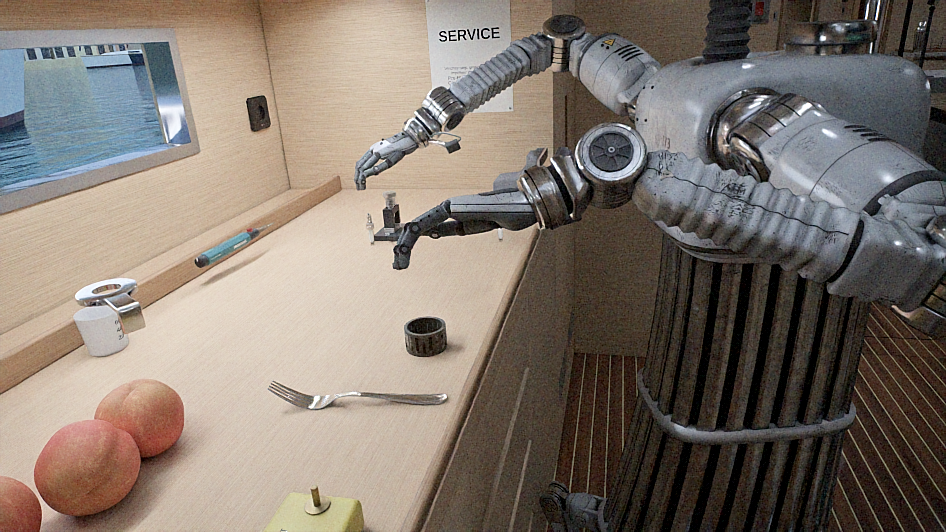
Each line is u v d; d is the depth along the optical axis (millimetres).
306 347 841
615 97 1172
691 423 1065
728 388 1026
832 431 1036
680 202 547
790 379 996
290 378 765
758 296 940
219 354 838
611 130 571
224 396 736
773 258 549
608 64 1171
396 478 580
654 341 1135
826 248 514
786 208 531
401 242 589
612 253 2361
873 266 508
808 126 683
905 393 2144
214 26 1422
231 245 1118
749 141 725
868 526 1608
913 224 556
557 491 1451
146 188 1232
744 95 806
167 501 570
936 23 4912
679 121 864
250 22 1558
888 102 813
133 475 560
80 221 1083
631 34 2061
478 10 1460
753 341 968
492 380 789
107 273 1144
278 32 1603
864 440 1927
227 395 737
